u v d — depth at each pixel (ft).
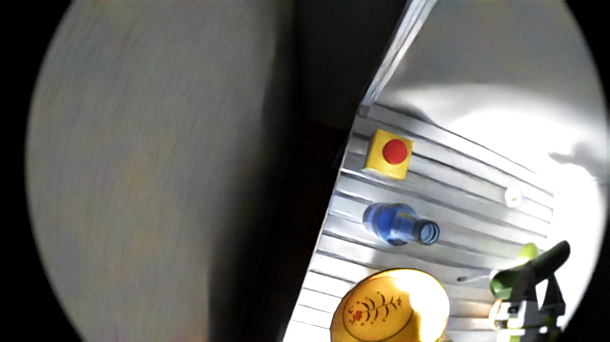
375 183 1.627
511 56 0.728
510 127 1.223
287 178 4.286
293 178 4.288
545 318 0.629
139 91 0.538
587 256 1.013
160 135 0.701
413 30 0.781
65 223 0.349
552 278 0.809
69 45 0.262
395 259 1.533
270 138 2.296
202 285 1.425
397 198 1.579
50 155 0.288
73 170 0.365
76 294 0.368
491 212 1.580
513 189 1.494
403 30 0.802
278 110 2.260
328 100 3.268
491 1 0.550
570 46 0.482
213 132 1.099
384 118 1.638
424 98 1.363
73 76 0.303
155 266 0.815
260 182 2.423
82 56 0.308
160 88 0.626
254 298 4.022
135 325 0.664
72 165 0.360
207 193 1.221
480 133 1.480
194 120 0.894
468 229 1.587
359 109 1.590
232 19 0.883
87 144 0.398
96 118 0.409
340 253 1.532
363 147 1.612
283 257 4.128
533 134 1.152
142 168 0.646
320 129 4.395
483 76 0.937
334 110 3.563
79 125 0.360
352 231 1.549
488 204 1.587
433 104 1.387
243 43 1.077
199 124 0.944
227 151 1.346
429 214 1.571
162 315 0.900
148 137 0.640
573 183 1.370
